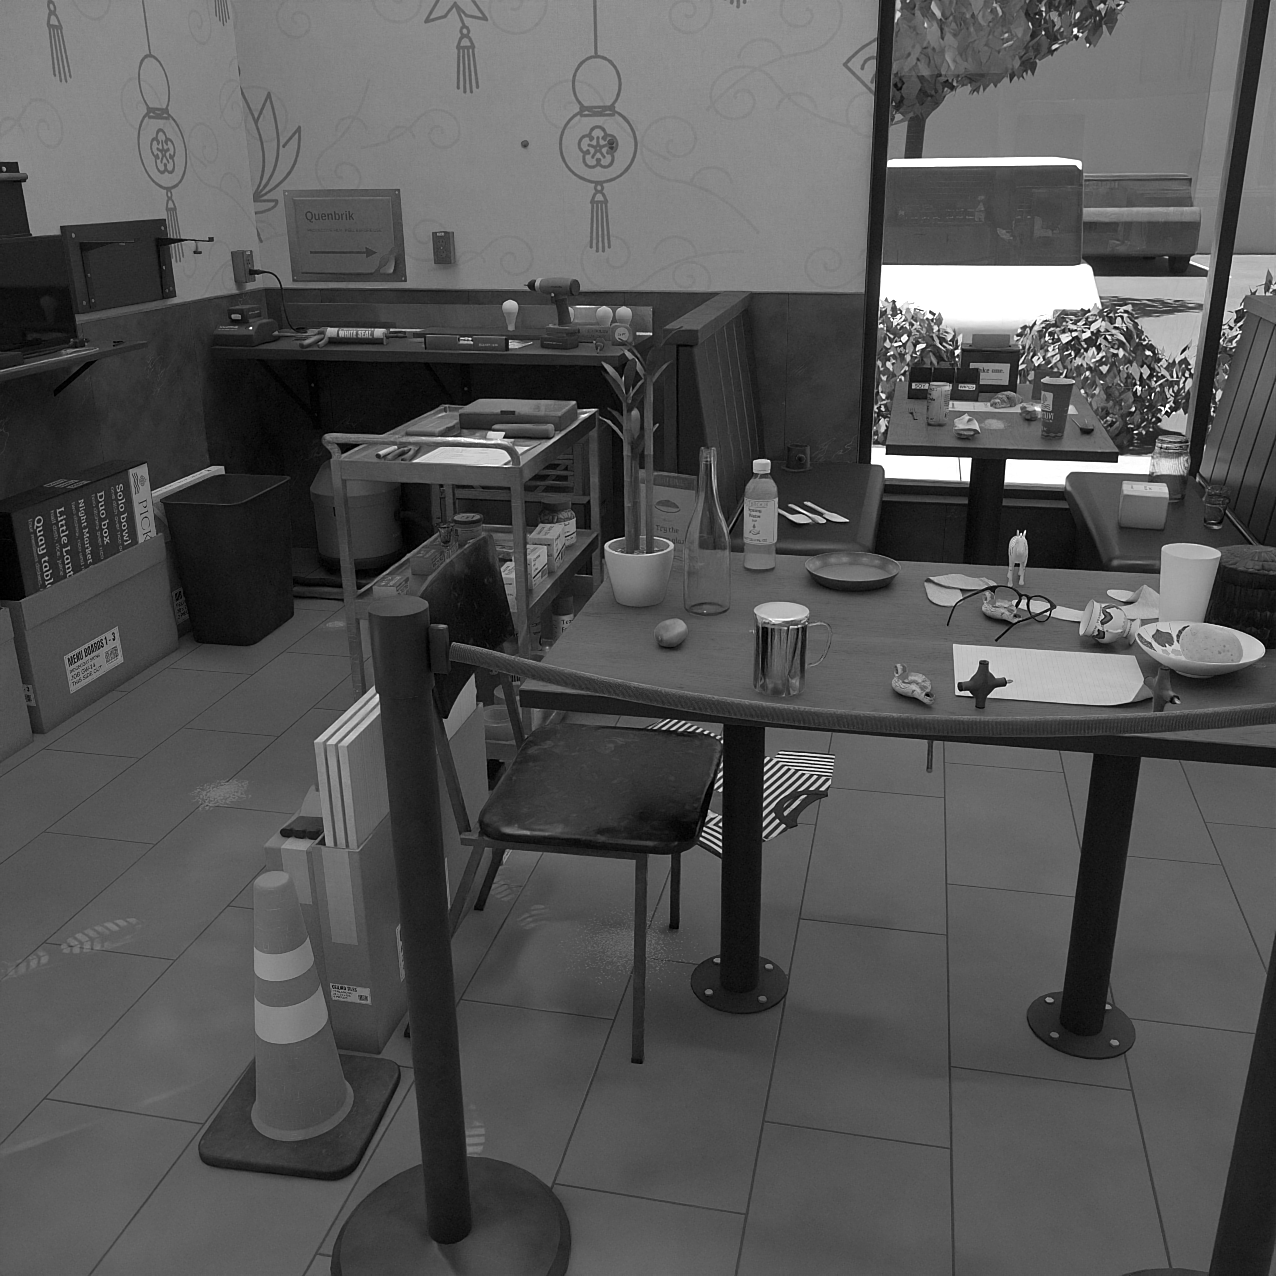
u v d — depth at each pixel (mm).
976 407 3991
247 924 2639
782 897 2712
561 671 1463
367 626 4358
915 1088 2146
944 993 2391
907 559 4736
